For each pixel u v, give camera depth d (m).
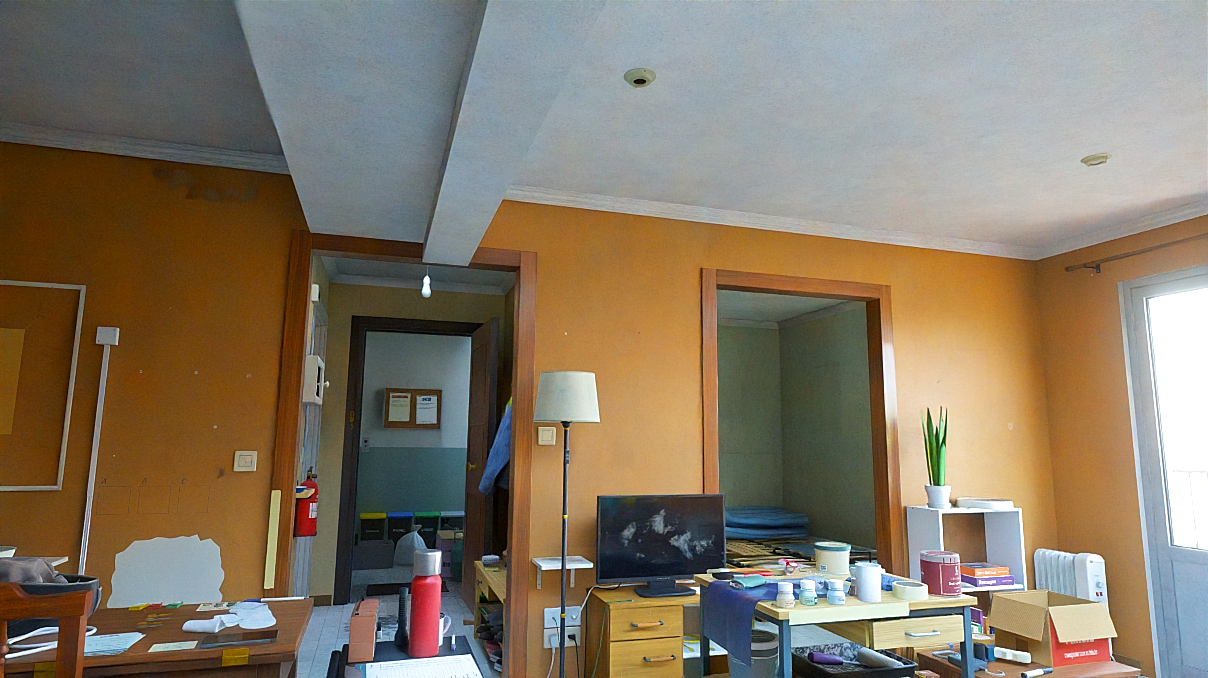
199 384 2.895
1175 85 2.378
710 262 3.710
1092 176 3.192
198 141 2.925
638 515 3.181
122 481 2.766
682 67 2.300
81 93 2.523
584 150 2.970
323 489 5.086
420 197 2.631
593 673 2.960
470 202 2.407
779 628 1.905
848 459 6.070
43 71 2.373
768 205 3.636
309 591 4.969
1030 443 4.214
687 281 3.653
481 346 5.076
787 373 7.057
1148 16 1.997
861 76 2.343
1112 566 3.859
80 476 2.726
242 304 2.986
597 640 3.060
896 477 3.872
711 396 3.592
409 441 7.367
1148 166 3.070
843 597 1.969
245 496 2.891
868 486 5.805
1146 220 3.748
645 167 3.148
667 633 2.990
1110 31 2.072
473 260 3.307
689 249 3.682
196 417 2.875
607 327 3.482
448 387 7.566
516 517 3.206
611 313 3.498
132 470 2.781
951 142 2.849
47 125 2.789
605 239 3.543
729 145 2.903
